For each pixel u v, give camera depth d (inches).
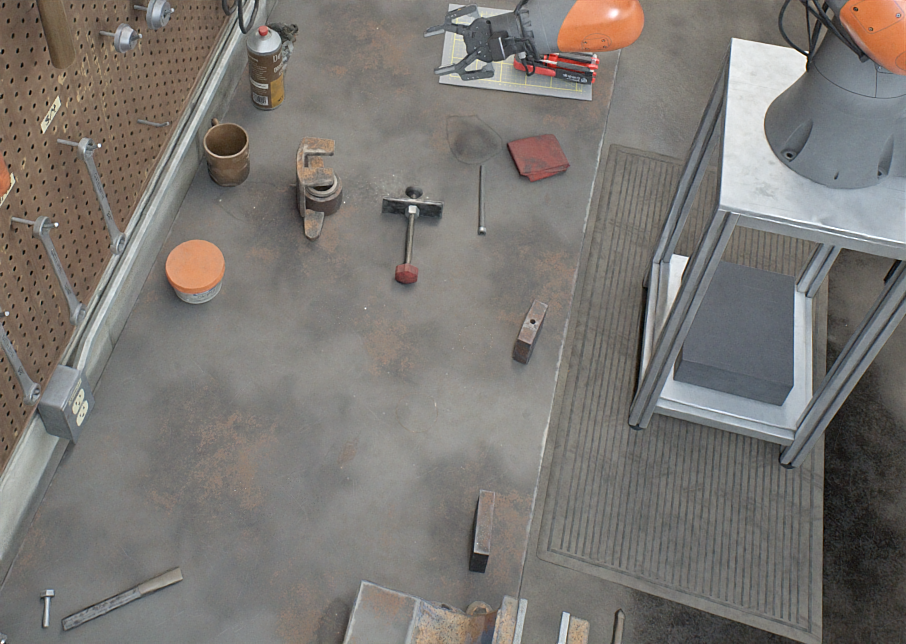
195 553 71.41
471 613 69.20
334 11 99.74
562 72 93.76
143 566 70.90
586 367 118.38
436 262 84.38
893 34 76.01
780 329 110.55
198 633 68.70
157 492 73.62
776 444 114.08
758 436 109.71
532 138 90.81
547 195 88.32
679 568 106.62
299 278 83.28
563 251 85.28
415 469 74.88
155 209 81.51
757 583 106.11
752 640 103.41
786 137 88.65
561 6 82.32
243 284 82.88
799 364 112.81
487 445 76.00
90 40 63.99
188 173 90.21
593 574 106.14
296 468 74.73
